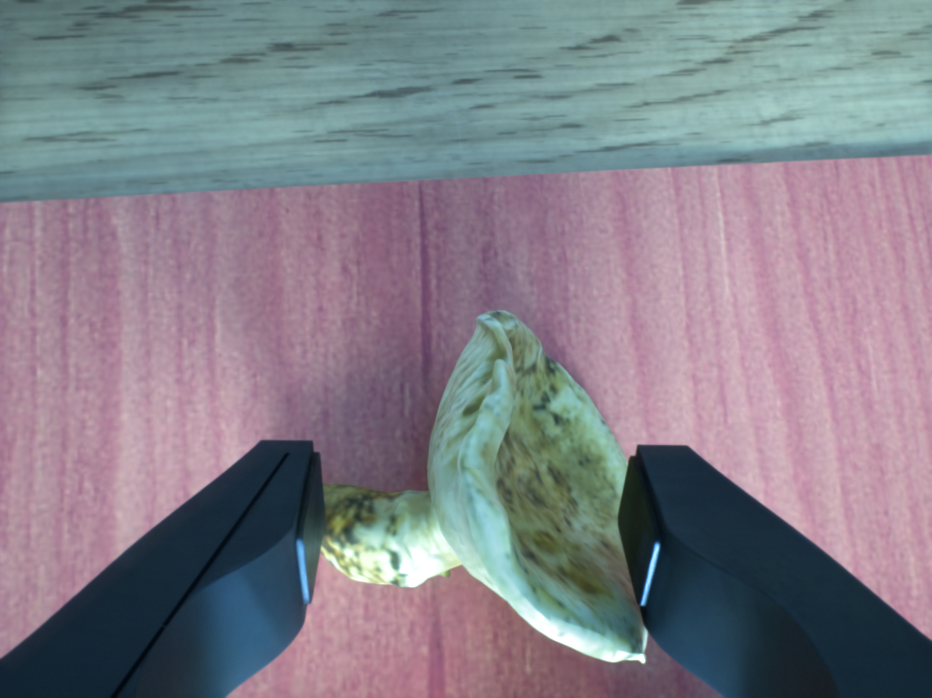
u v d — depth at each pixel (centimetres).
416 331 16.3
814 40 19.3
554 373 15.8
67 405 15.1
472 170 17.4
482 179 17.1
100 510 14.8
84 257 15.7
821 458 16.9
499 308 16.6
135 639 9.2
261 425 15.5
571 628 10.8
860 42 19.5
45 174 16.2
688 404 16.8
